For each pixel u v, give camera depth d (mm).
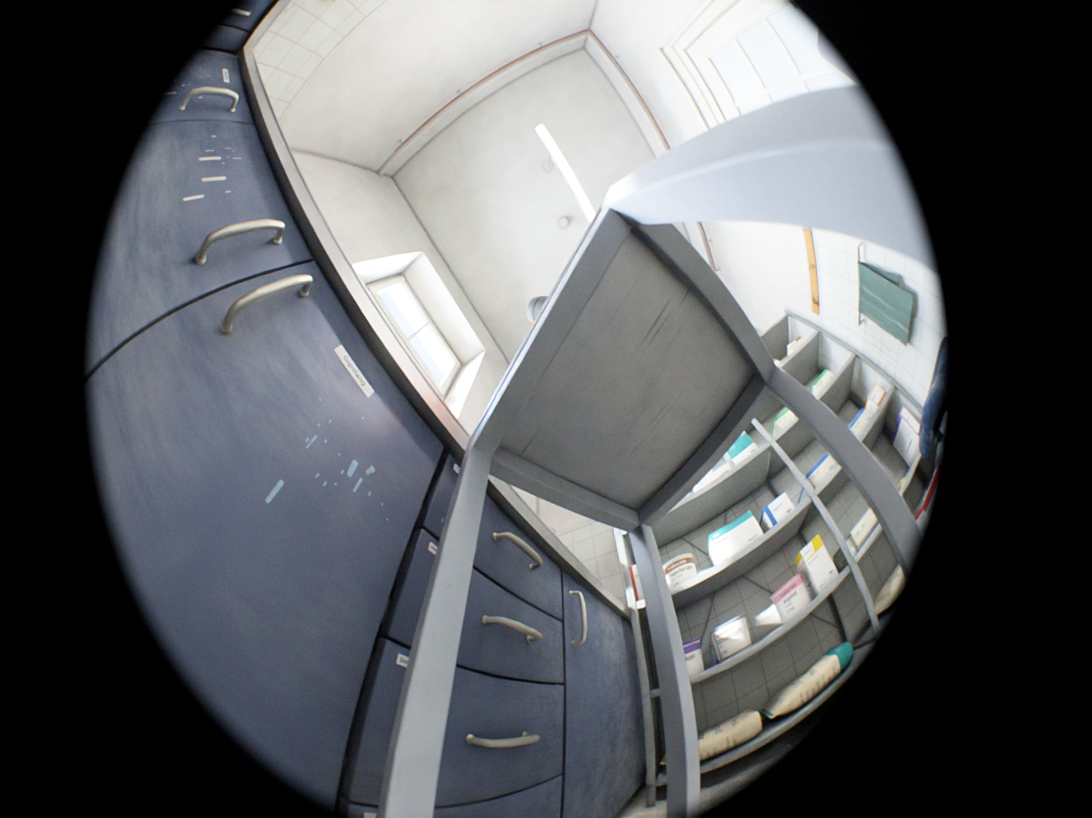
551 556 551
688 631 728
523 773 117
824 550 360
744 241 1432
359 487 239
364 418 288
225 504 100
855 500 397
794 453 870
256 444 149
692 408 327
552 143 1588
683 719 107
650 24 687
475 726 153
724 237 1677
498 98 1853
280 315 216
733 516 999
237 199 161
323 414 234
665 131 1548
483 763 110
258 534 117
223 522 92
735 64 462
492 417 314
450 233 2500
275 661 65
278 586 110
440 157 2151
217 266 136
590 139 1991
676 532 1111
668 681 169
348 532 200
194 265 105
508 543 433
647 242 233
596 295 276
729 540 762
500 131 2021
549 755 164
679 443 354
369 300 352
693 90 907
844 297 595
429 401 393
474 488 286
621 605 773
